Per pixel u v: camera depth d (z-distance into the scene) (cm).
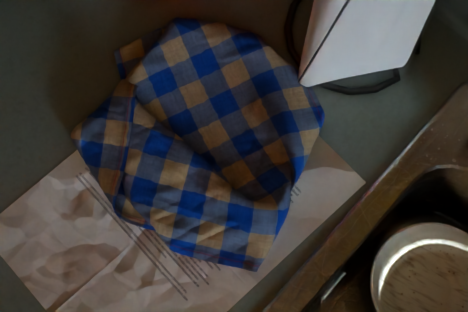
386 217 84.4
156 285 67.7
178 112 71.7
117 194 70.0
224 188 67.1
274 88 71.4
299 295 67.0
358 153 71.1
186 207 68.0
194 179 68.1
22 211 69.9
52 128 72.4
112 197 68.2
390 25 62.2
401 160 70.4
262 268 68.0
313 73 69.2
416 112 72.2
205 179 67.7
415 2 61.6
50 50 74.8
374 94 72.9
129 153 68.8
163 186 68.2
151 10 76.0
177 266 68.2
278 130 70.0
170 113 71.6
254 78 72.3
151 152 68.6
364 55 65.8
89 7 76.2
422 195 80.3
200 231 67.9
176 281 67.8
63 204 70.1
